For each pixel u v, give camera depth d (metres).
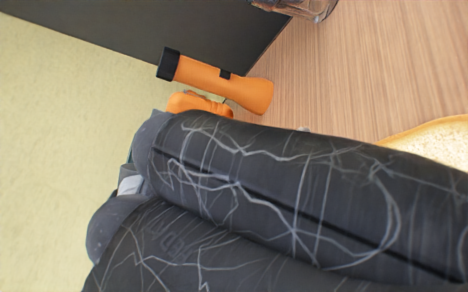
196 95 0.551
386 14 0.272
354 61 0.297
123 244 0.056
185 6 0.524
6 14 0.575
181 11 0.535
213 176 0.050
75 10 0.552
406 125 0.224
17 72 0.546
